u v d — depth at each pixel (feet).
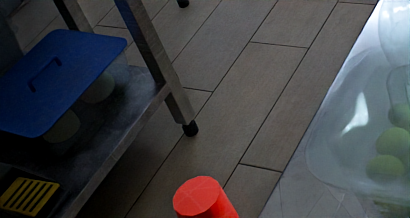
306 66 6.304
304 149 1.539
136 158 5.918
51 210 4.683
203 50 6.867
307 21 6.821
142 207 5.475
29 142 5.371
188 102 5.803
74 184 4.897
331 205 1.405
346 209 1.388
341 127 1.563
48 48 5.693
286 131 5.733
